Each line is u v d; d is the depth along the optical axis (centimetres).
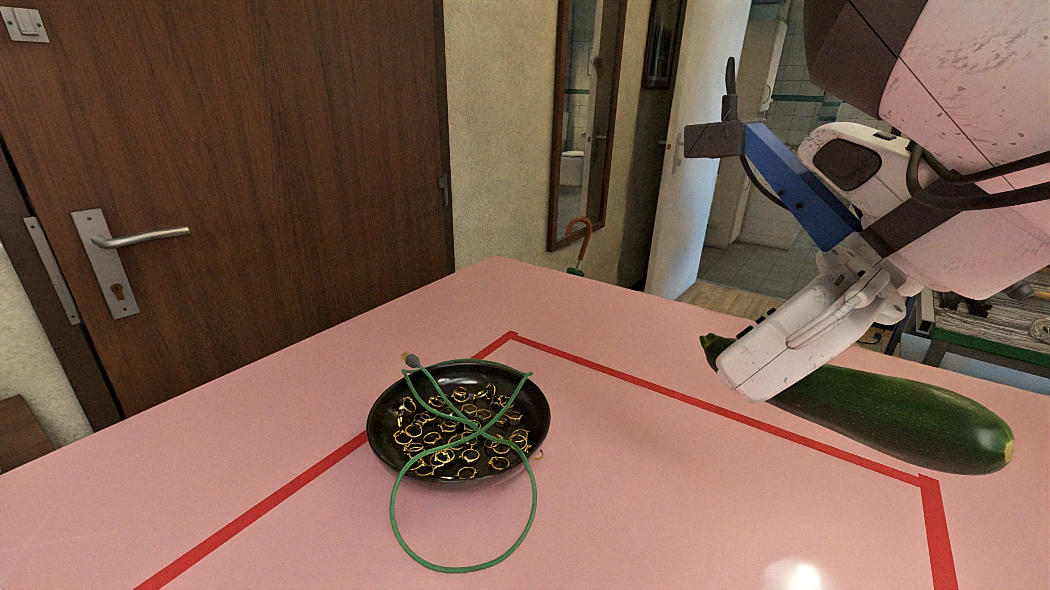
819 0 16.7
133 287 84.8
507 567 40.4
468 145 149.0
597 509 46.1
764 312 296.4
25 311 75.3
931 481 50.4
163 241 86.7
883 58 15.6
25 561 39.9
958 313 137.4
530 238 194.2
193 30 81.9
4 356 74.7
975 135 15.3
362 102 112.5
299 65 98.2
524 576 39.7
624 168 253.5
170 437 54.0
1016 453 54.7
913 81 15.6
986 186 16.9
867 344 261.6
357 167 116.1
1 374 74.9
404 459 50.1
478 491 47.8
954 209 13.9
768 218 414.2
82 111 73.2
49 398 80.6
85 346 81.8
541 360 70.9
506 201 173.6
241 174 94.6
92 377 83.8
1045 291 148.1
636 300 91.7
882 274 24.3
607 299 91.8
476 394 60.9
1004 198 11.7
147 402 91.7
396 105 120.6
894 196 24.2
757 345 25.9
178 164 85.4
